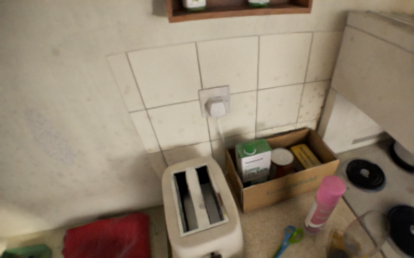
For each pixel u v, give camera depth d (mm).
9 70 365
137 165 653
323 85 654
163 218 775
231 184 735
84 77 436
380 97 478
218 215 518
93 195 679
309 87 643
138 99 506
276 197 648
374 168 773
